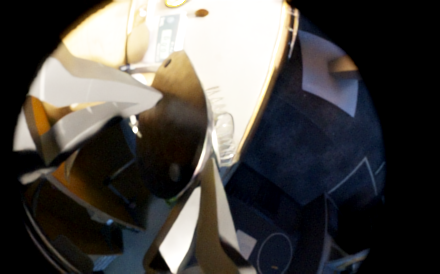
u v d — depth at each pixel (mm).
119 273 419
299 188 884
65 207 218
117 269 435
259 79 104
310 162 665
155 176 71
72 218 263
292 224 771
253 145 1017
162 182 65
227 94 152
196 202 61
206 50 107
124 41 117
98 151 329
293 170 846
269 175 1093
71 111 142
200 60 127
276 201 938
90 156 301
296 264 460
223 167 276
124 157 462
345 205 399
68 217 236
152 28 67
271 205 908
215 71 132
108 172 426
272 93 587
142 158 84
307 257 404
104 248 381
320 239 395
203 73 145
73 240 184
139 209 784
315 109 406
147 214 773
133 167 571
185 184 52
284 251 633
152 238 668
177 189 56
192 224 57
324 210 532
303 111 496
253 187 1001
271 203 926
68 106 121
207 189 54
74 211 275
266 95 573
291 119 611
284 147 798
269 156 965
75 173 206
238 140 200
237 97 146
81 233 279
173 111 54
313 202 766
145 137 78
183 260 602
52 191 143
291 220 806
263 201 935
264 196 964
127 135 324
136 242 621
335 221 380
